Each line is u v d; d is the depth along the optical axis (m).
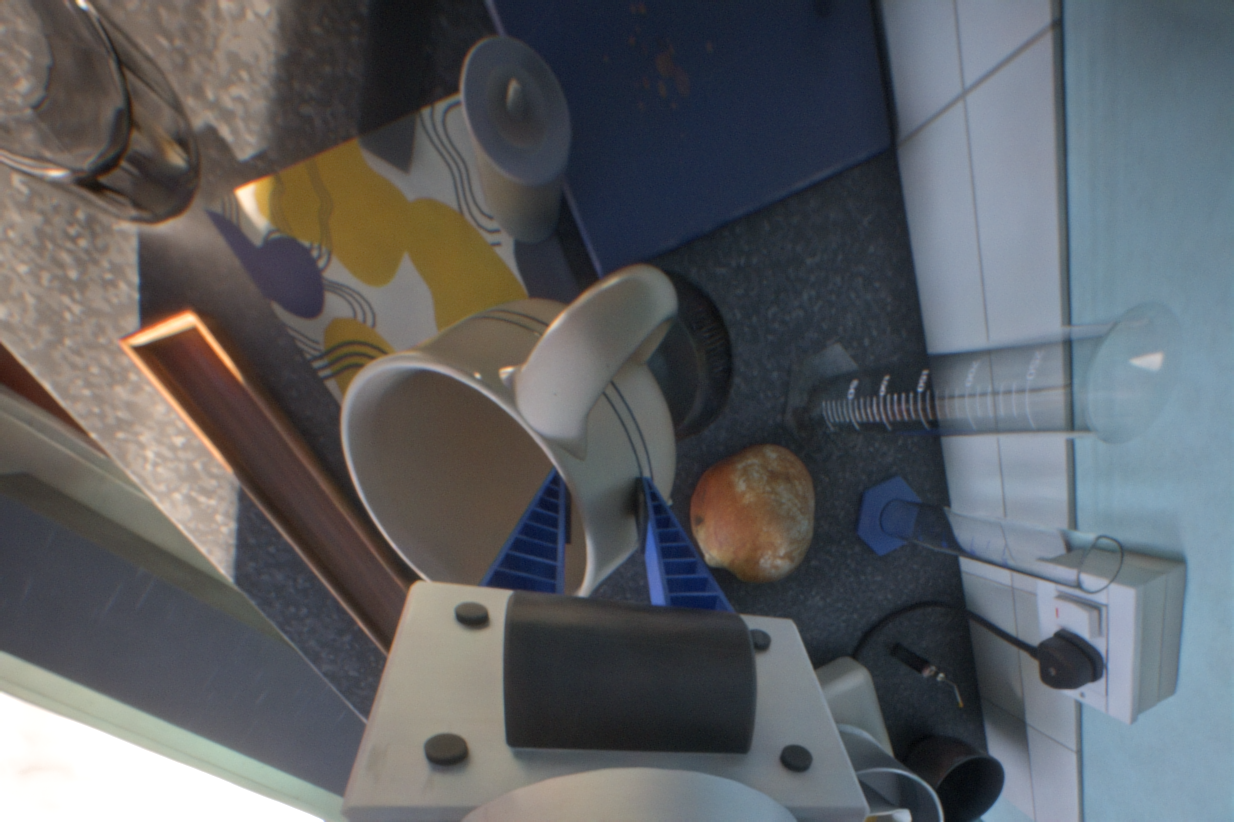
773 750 0.110
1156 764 0.470
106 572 0.801
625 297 0.156
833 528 0.518
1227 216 0.259
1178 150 0.263
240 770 0.561
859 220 0.411
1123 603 0.365
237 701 0.928
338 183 0.328
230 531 0.393
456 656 0.106
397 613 0.441
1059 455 0.397
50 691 0.486
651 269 0.166
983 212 0.359
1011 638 0.471
